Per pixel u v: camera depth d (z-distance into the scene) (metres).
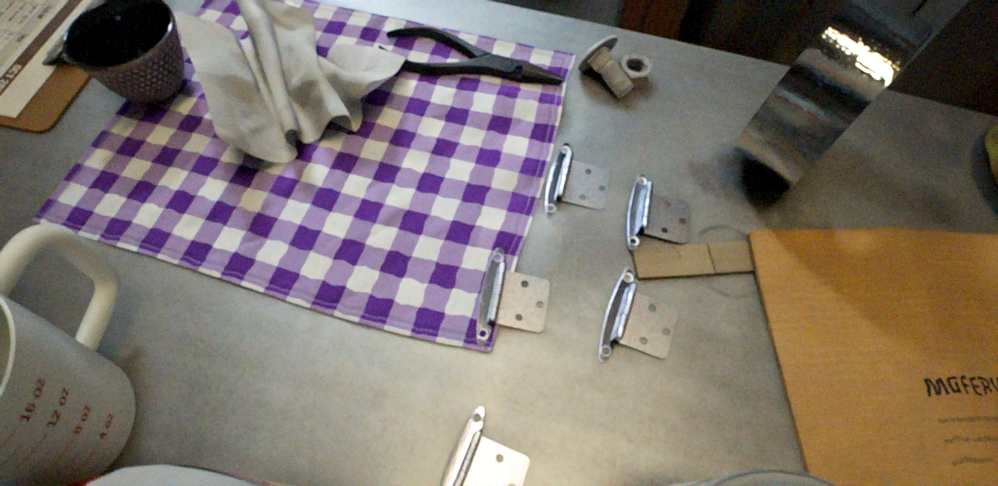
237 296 0.333
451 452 0.293
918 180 0.394
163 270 0.340
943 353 0.321
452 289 0.338
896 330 0.330
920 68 0.687
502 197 0.372
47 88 0.405
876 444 0.299
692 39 1.394
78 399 0.244
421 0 0.469
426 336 0.323
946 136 0.416
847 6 0.293
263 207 0.361
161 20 0.382
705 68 0.441
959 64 0.613
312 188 0.370
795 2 1.205
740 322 0.336
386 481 0.286
